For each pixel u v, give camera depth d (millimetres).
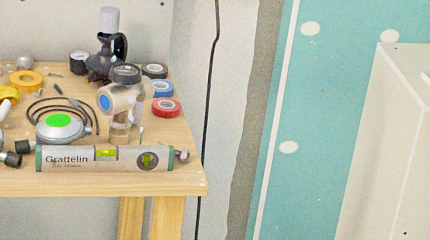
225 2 2122
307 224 2376
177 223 1771
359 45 2163
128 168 1709
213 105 2240
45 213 2217
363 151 2240
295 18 2101
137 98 1782
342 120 2250
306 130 2245
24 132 1783
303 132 2246
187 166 1751
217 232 2416
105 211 2244
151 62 2049
